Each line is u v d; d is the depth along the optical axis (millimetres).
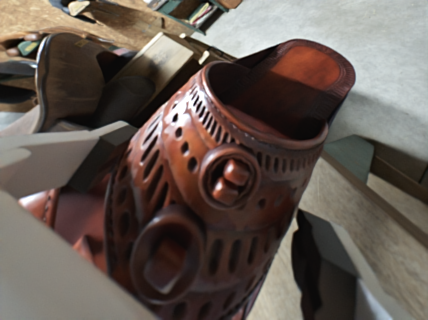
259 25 1522
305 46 139
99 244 64
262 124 95
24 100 1413
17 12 1430
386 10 856
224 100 108
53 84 216
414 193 340
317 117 96
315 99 104
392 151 519
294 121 95
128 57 426
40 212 59
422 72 604
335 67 122
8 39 1120
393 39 740
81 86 240
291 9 1384
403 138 524
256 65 127
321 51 134
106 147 51
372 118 601
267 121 96
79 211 70
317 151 60
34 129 217
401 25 760
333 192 105
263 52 132
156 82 325
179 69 330
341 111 674
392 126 556
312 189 112
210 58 336
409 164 482
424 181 448
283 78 117
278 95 108
